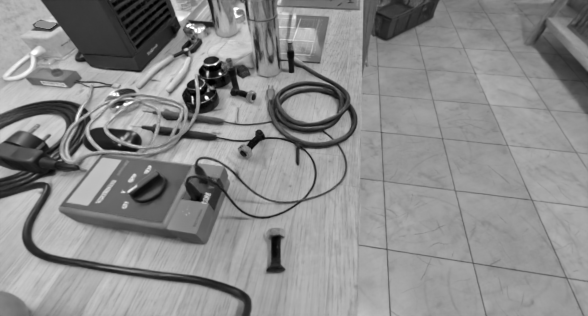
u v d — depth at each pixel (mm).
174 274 232
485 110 1418
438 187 1122
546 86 1534
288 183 297
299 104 382
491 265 918
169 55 478
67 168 294
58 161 297
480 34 1935
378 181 1149
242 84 417
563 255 933
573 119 1358
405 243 974
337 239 254
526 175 1149
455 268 914
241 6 606
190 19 554
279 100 371
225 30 502
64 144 332
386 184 1138
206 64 391
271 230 244
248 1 336
